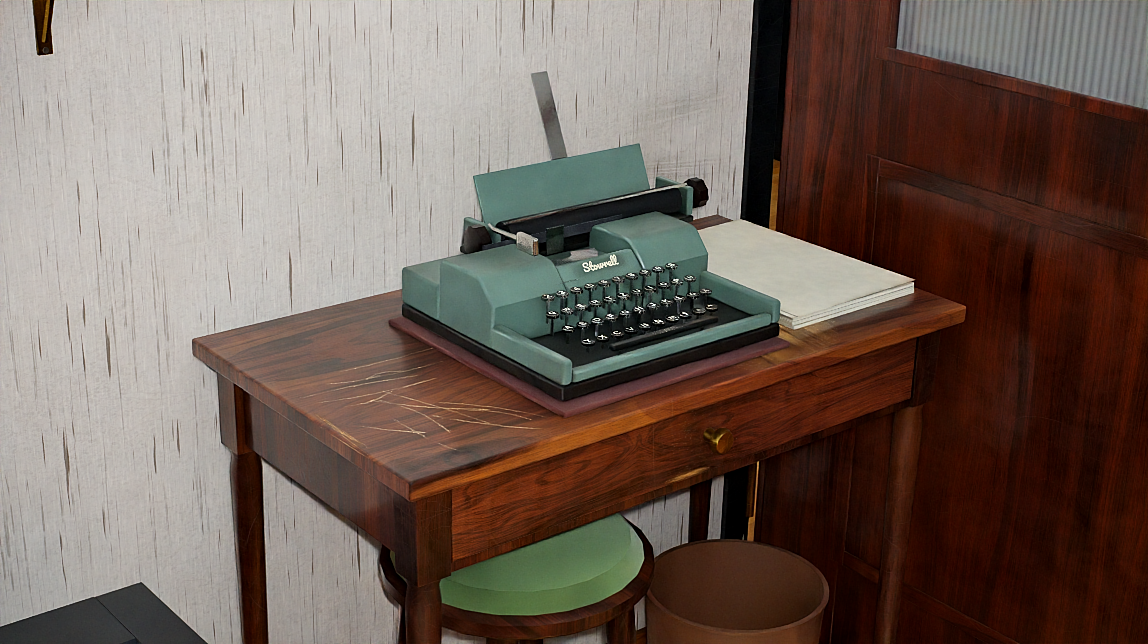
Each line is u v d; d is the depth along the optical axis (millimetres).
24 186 1727
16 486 1823
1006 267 2104
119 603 1816
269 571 2075
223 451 1980
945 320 2011
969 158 2113
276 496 2048
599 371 1728
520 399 1742
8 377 1779
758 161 2389
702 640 2141
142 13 1752
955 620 2293
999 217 2096
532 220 1916
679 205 2045
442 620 1820
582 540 1904
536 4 2072
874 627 2204
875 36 2191
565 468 1713
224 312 1924
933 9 2138
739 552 2345
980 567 2242
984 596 2247
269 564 2072
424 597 1649
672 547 2540
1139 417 1995
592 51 2151
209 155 1851
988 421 2179
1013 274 2097
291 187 1930
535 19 2078
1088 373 2040
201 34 1802
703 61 2279
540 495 1702
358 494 1707
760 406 1877
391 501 1656
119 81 1759
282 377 1780
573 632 1817
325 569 2130
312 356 1835
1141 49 1916
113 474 1895
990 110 2072
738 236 2205
